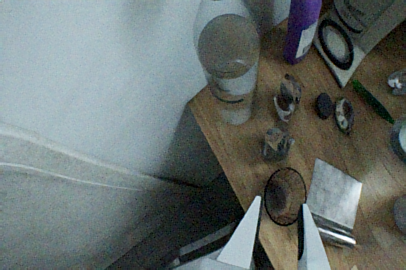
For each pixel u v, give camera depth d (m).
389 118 0.289
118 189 0.457
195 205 1.294
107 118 0.296
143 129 0.389
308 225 0.096
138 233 1.041
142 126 0.379
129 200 0.617
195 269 0.512
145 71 0.283
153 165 0.542
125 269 1.321
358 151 0.316
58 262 0.590
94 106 0.259
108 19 0.182
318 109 0.343
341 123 0.338
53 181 0.290
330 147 0.339
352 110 0.309
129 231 0.915
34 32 0.124
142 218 0.886
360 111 0.326
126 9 0.189
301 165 0.349
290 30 0.306
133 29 0.216
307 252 0.080
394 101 0.306
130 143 0.392
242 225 0.102
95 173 0.348
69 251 0.586
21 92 0.148
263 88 0.391
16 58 0.127
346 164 0.322
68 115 0.230
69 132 0.252
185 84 0.373
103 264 1.173
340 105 0.321
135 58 0.252
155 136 0.439
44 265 0.516
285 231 0.336
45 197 0.296
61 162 0.256
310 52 0.379
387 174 0.287
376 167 0.296
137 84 0.291
